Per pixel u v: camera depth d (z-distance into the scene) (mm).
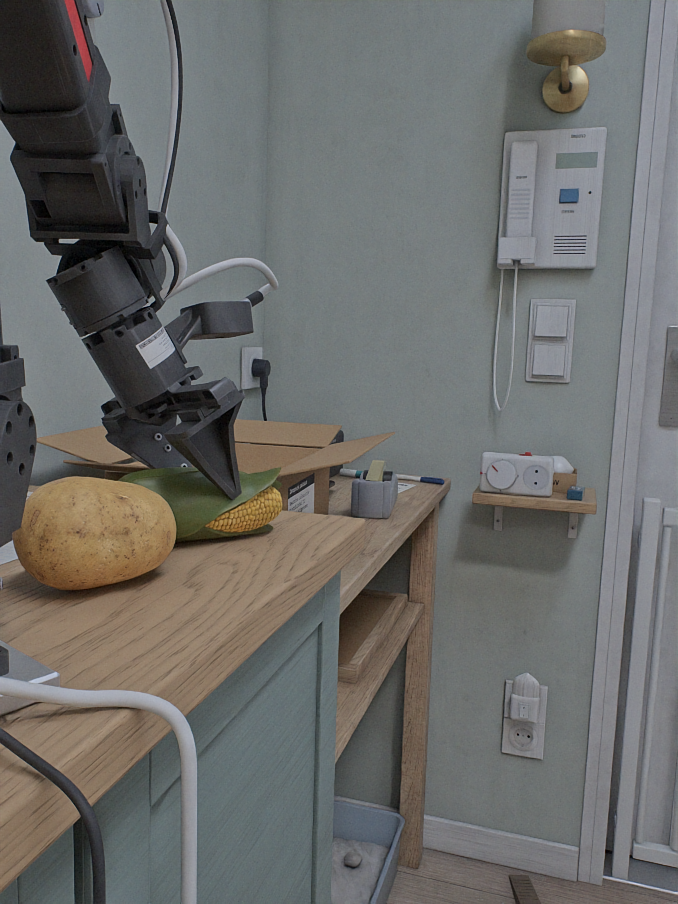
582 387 1415
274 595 496
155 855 421
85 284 527
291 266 1548
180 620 442
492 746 1559
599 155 1335
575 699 1496
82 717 329
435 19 1405
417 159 1447
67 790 274
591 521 1442
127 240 526
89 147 476
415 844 1548
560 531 1461
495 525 1493
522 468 1328
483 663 1541
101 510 462
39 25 412
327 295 1534
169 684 368
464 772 1584
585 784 1508
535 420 1447
